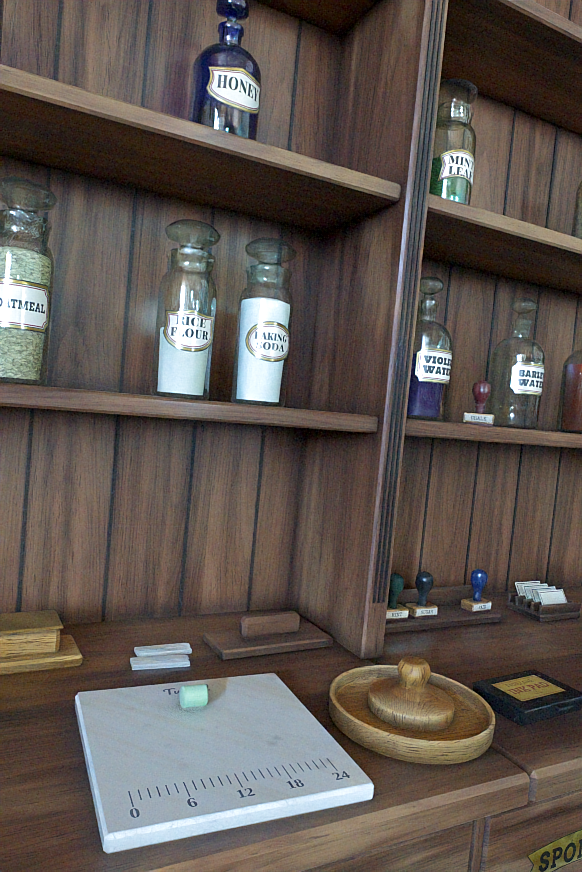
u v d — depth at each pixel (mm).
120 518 791
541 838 591
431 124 719
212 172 687
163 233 784
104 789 439
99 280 755
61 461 753
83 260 744
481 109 994
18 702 574
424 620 875
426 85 711
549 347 1109
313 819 449
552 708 638
